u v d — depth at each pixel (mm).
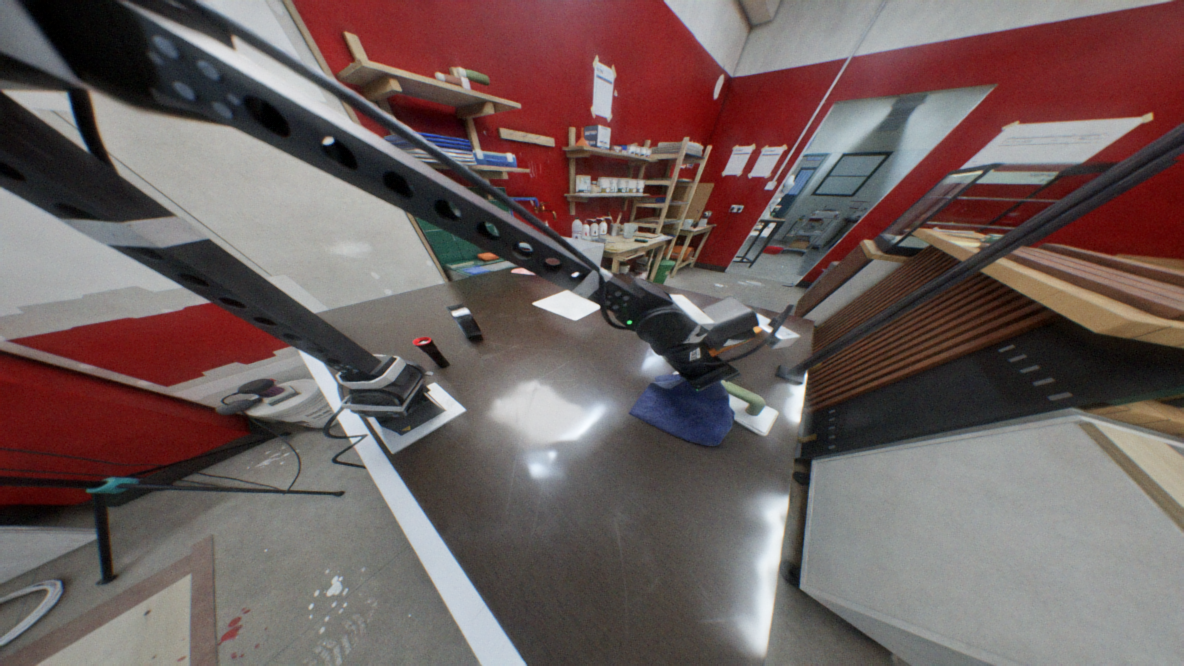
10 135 112
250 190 754
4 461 671
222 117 106
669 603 262
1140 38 1357
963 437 602
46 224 580
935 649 442
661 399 497
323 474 1010
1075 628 334
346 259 1023
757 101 2316
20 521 842
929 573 489
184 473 974
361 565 776
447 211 166
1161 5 1288
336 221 933
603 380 558
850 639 674
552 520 323
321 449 1102
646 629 246
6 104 112
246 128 109
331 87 88
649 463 394
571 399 506
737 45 2081
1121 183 230
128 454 834
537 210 1597
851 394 1020
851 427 916
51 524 844
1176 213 1595
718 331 250
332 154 136
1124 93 1462
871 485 717
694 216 3285
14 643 631
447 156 109
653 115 1863
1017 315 663
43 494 754
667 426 447
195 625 663
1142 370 428
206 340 875
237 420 1067
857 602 553
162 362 833
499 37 983
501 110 1020
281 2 621
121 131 578
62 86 120
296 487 965
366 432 430
